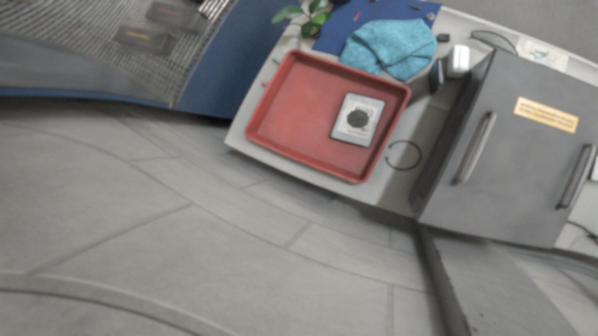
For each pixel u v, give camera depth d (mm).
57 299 234
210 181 588
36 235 279
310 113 786
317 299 304
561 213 499
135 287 246
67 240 277
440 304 369
